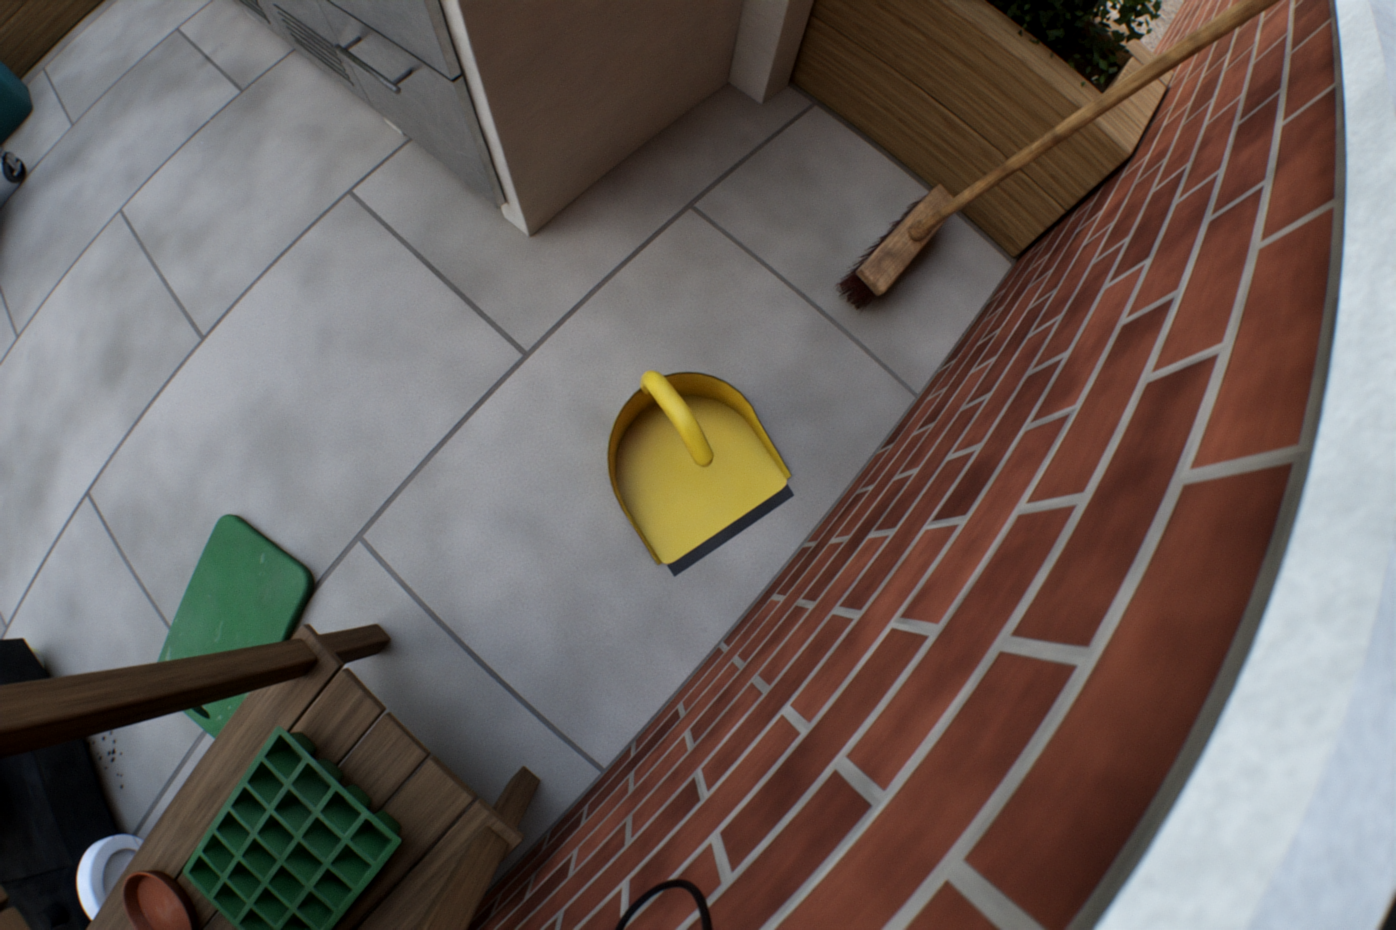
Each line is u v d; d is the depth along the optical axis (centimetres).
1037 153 66.5
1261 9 31.5
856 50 97.7
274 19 90.2
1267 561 15.7
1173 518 22.5
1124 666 19.4
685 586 94.2
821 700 43.7
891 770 28.5
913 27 84.9
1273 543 15.8
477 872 52.2
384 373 95.6
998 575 34.5
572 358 99.4
